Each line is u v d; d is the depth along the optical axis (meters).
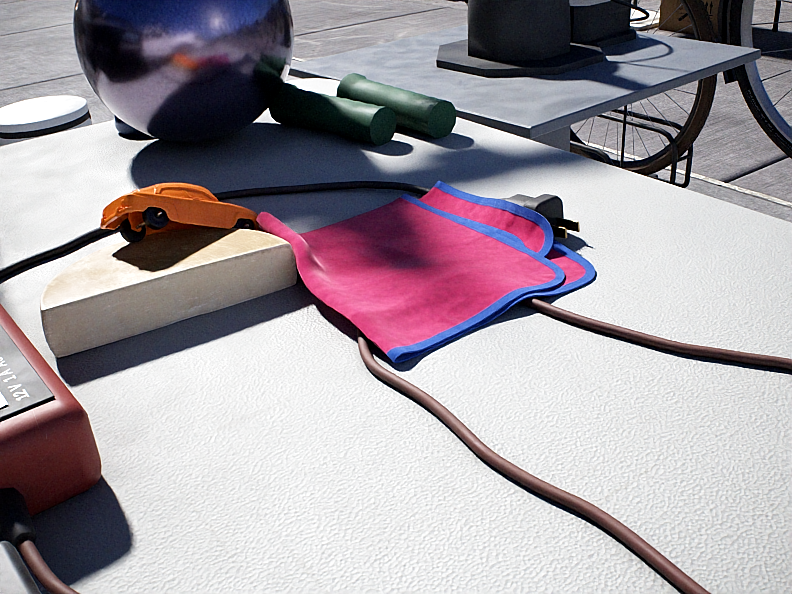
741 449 0.324
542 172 0.611
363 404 0.367
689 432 0.336
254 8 0.639
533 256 0.478
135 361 0.411
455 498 0.311
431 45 1.132
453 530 0.296
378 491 0.317
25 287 0.493
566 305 0.434
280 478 0.327
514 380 0.377
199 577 0.283
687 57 0.990
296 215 0.566
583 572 0.275
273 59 0.667
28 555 0.276
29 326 0.450
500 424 0.349
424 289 0.440
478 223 0.523
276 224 0.485
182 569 0.287
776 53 3.975
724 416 0.343
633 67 0.960
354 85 0.755
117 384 0.394
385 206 0.558
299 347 0.413
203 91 0.641
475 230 0.513
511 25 0.965
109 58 0.629
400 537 0.294
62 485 0.311
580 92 0.876
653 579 0.270
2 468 0.293
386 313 0.421
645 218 0.526
